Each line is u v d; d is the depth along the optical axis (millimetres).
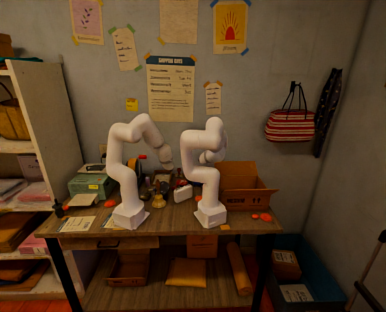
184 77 1252
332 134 1433
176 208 1108
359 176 1209
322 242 1544
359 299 1213
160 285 1403
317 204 1602
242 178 1241
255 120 1381
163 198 1196
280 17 1146
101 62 1202
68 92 1262
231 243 1636
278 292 1346
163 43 1173
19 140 1108
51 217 1027
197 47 1190
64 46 1162
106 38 1154
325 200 1508
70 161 1257
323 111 1319
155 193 1174
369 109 1141
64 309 1429
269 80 1280
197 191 1271
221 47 1194
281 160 1512
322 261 1545
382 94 1065
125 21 1125
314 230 1641
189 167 912
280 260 1619
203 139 792
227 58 1220
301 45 1207
